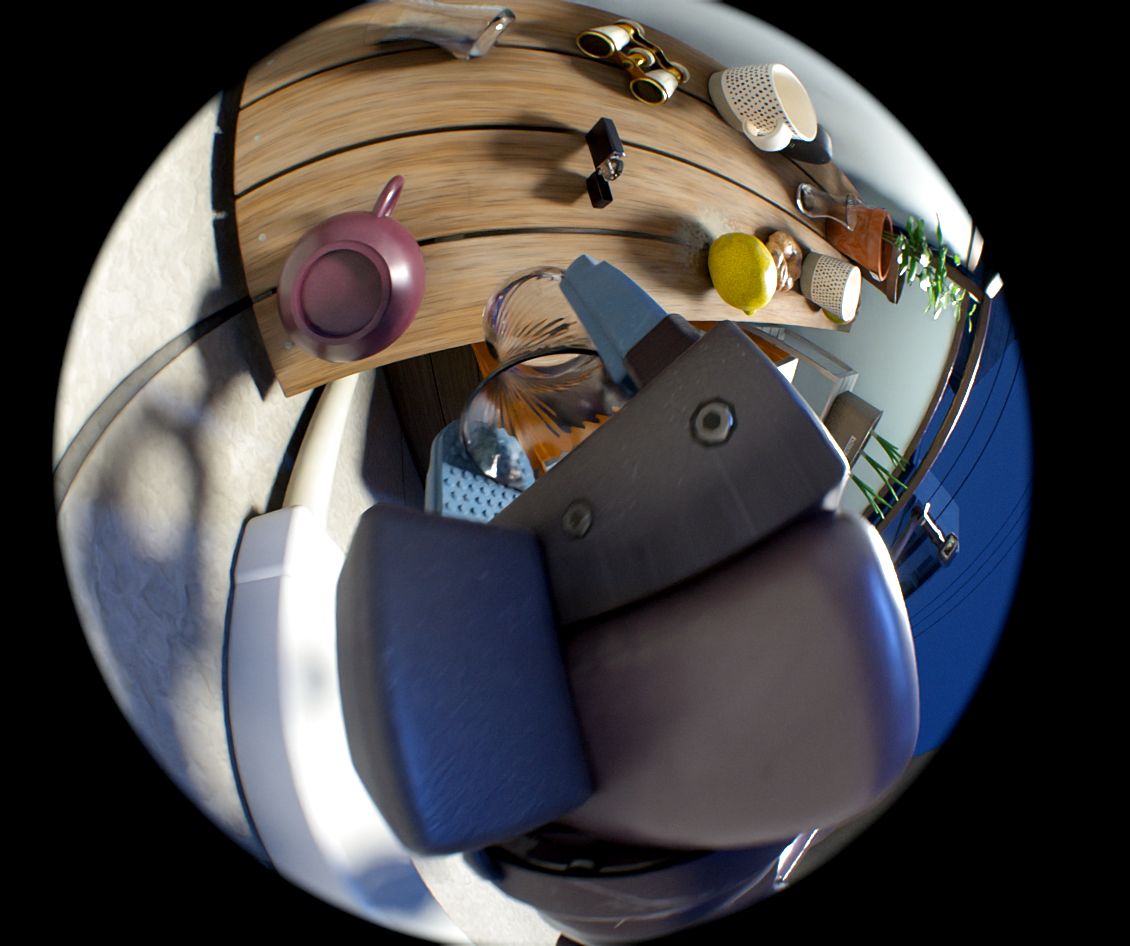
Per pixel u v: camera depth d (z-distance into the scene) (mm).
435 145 124
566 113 128
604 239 215
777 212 228
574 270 62
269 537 134
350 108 74
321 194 114
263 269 126
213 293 109
